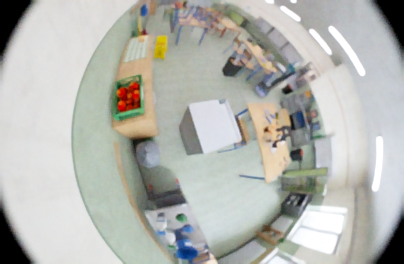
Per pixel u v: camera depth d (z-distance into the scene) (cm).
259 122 143.8
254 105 148.1
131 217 55.0
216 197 176.2
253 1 248.9
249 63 229.1
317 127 190.1
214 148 103.2
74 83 20.0
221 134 108.7
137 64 94.8
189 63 222.2
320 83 159.9
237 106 234.4
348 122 86.5
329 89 133.6
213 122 108.7
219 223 163.8
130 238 34.2
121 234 29.1
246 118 235.4
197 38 260.8
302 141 242.5
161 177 156.7
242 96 247.7
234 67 210.2
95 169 37.4
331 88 125.0
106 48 44.7
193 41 250.4
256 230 180.4
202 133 102.7
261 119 146.8
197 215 157.2
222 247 146.3
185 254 58.1
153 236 68.5
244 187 198.0
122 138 102.0
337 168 123.5
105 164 51.7
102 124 57.6
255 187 206.6
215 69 241.9
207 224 156.8
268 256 81.3
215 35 299.8
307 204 166.8
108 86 67.2
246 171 207.0
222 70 242.4
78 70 20.3
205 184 176.2
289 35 243.1
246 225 178.4
